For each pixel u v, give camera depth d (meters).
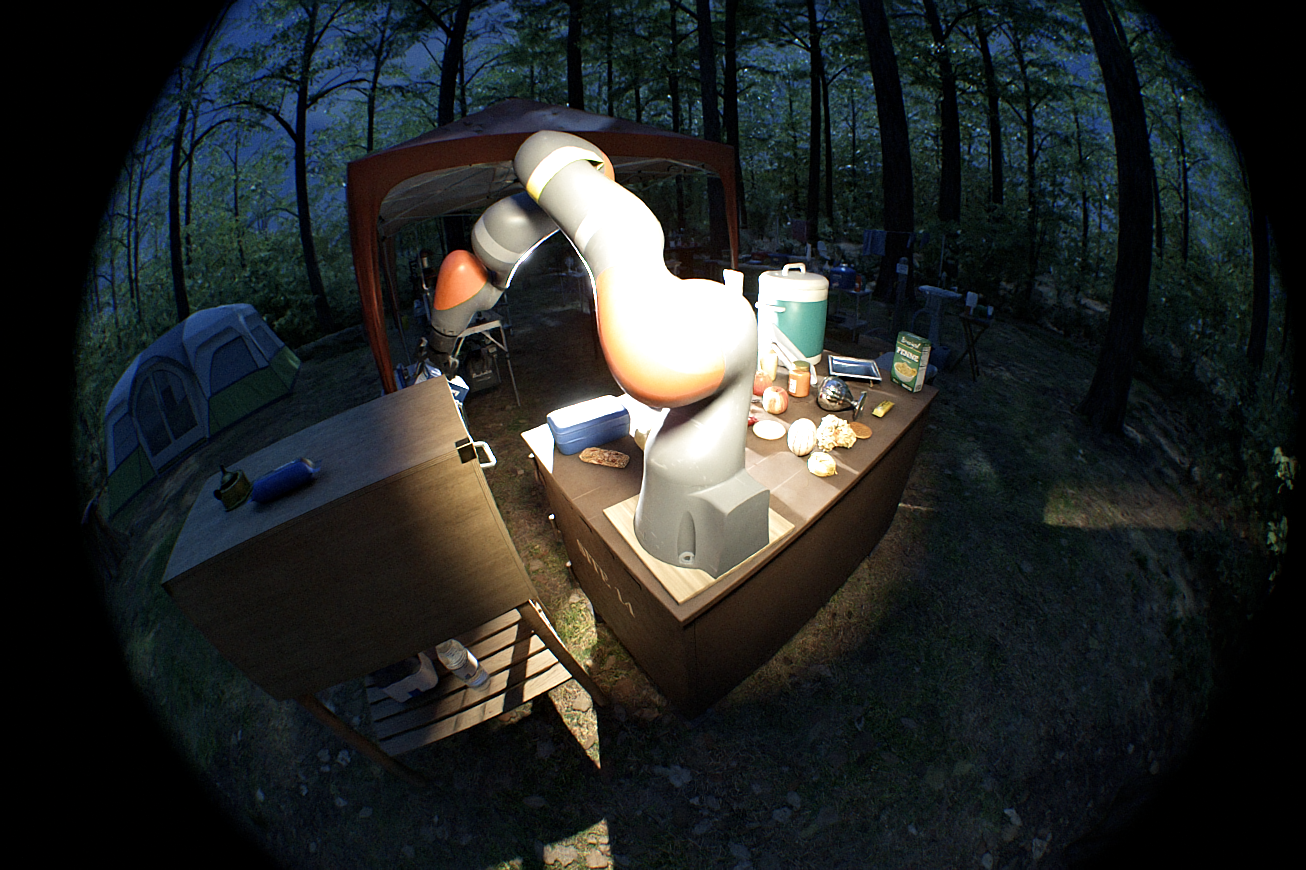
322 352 5.499
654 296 0.450
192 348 2.262
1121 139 1.044
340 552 0.424
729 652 0.793
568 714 1.010
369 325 1.680
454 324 0.790
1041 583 1.197
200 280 5.087
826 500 0.761
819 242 4.586
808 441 0.862
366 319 1.660
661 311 0.444
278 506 0.370
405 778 0.576
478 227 0.634
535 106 2.618
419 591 0.545
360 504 0.438
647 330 0.438
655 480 0.597
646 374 0.446
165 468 1.745
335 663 0.430
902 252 6.018
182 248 3.740
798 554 0.800
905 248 5.952
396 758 0.685
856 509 0.989
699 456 0.561
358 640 0.467
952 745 0.729
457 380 0.972
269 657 0.311
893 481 1.210
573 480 0.855
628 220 0.502
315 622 0.396
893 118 4.814
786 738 0.916
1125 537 1.185
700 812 0.704
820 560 0.947
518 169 0.509
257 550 0.307
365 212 1.404
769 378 1.175
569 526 1.018
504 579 0.669
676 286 0.464
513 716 0.972
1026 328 5.314
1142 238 1.326
